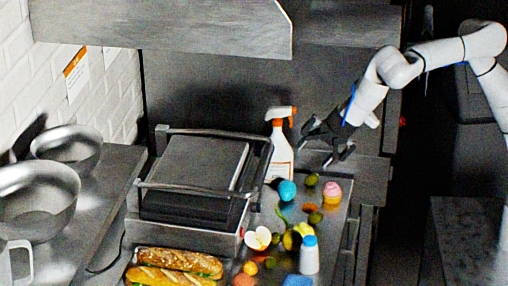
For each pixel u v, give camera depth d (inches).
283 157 106.17
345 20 97.17
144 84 116.22
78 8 78.36
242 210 98.41
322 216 99.57
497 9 219.33
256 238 98.09
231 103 109.42
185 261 95.28
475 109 133.32
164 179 99.13
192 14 74.05
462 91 134.09
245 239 98.36
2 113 78.45
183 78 110.35
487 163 138.09
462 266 91.33
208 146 103.58
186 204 96.81
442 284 137.82
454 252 93.43
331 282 92.15
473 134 135.44
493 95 82.78
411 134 175.87
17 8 78.53
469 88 133.94
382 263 144.52
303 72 102.94
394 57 75.82
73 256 69.91
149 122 116.14
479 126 134.53
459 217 98.32
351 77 100.64
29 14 81.22
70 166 76.25
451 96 137.74
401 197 158.84
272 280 93.88
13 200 75.74
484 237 94.67
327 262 94.92
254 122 109.51
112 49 102.66
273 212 103.91
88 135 80.79
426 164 154.77
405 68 75.18
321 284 92.11
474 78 134.02
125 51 107.29
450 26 214.42
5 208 75.21
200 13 73.68
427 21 104.12
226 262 96.83
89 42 79.85
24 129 82.73
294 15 71.79
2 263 70.39
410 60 77.42
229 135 104.35
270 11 70.91
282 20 70.89
